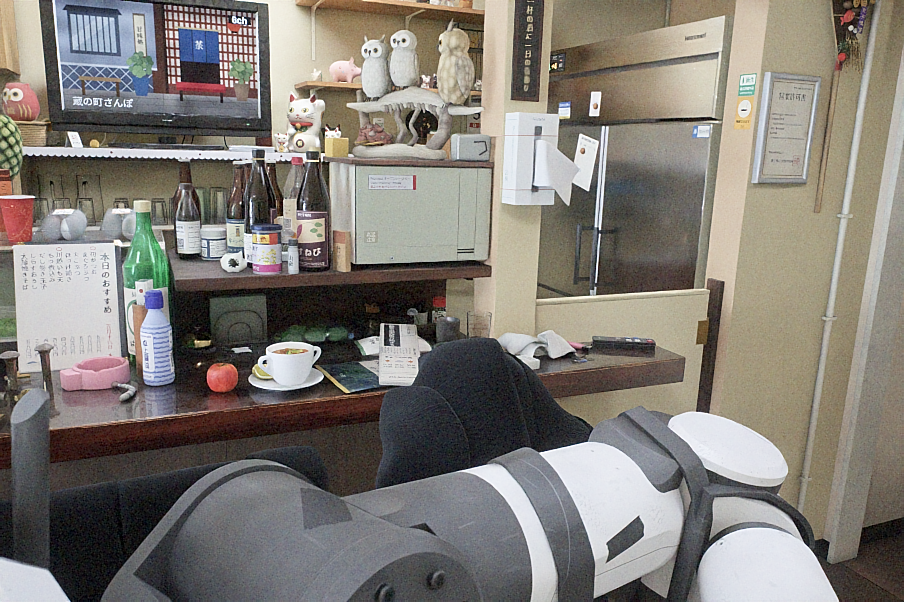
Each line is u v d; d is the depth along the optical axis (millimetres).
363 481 1864
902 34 2303
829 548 2679
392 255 1806
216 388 1540
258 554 301
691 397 2359
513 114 1774
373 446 1853
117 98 2677
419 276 1837
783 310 2362
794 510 440
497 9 1800
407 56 1827
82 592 1063
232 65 2810
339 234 1748
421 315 2134
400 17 3296
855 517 2667
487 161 1905
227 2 2745
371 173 1738
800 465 2568
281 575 284
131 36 2651
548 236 3327
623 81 2752
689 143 2438
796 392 2475
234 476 367
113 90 2666
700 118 3440
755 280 2282
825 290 2421
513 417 1252
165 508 1091
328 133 2977
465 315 3771
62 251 1714
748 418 2408
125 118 2693
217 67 2790
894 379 2676
